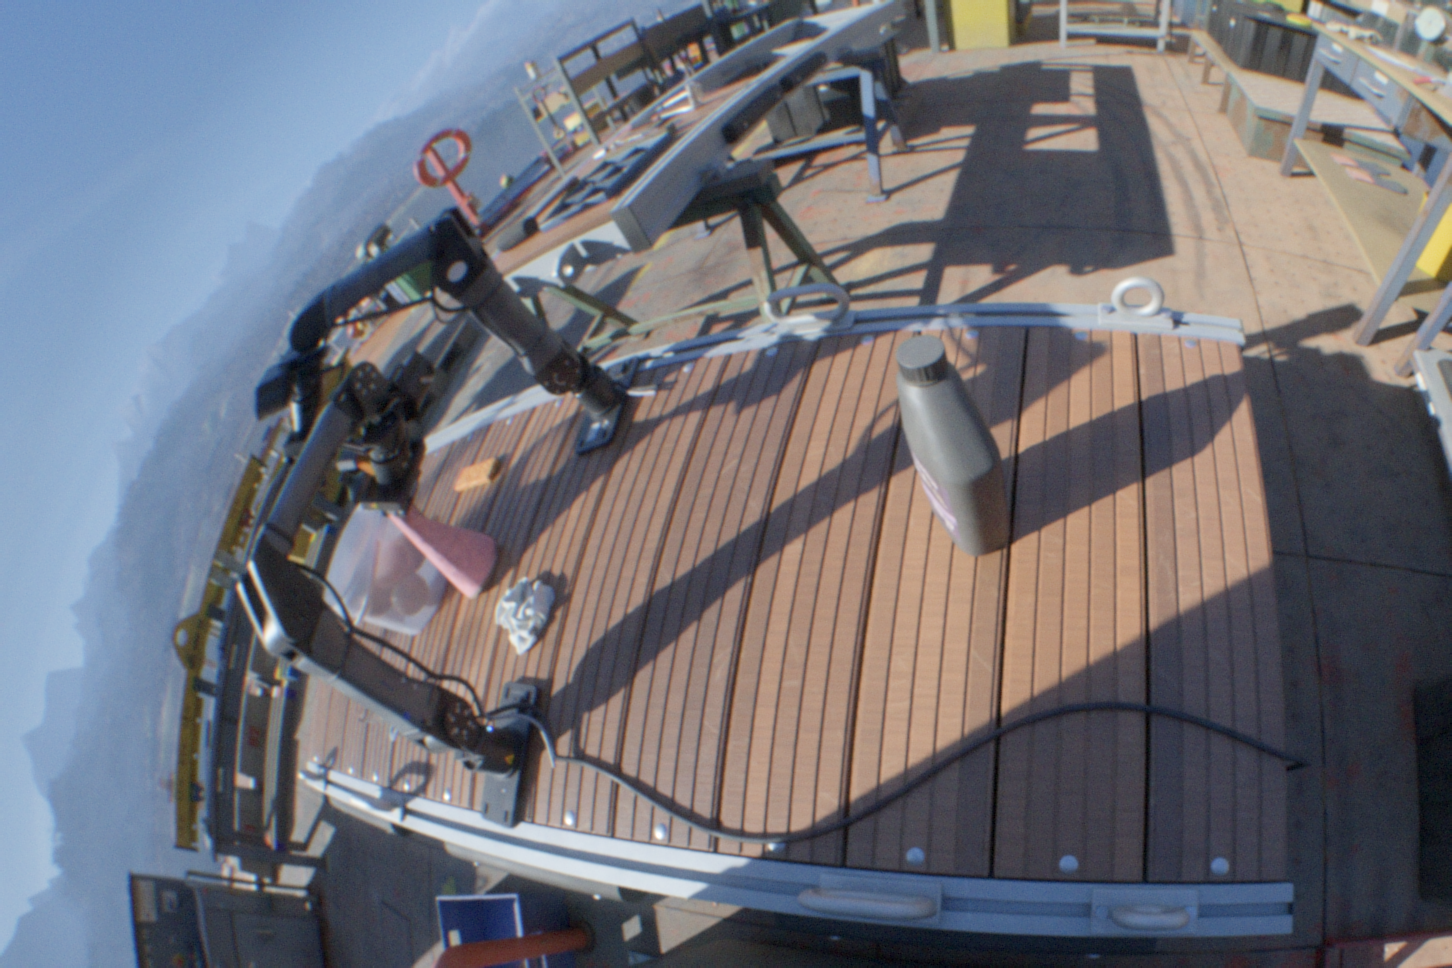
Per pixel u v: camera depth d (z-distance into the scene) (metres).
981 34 1.923
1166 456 0.605
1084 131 1.671
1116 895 0.506
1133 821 0.528
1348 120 1.378
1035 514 0.590
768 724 0.546
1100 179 1.563
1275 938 1.074
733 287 1.460
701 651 0.562
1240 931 0.506
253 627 0.589
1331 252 1.493
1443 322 1.109
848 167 1.625
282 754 0.841
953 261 1.448
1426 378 1.219
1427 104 0.605
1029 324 0.648
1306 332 1.391
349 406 0.201
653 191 0.634
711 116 0.680
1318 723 1.160
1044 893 0.514
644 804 0.530
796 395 0.632
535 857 0.515
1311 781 1.136
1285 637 1.197
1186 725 0.545
